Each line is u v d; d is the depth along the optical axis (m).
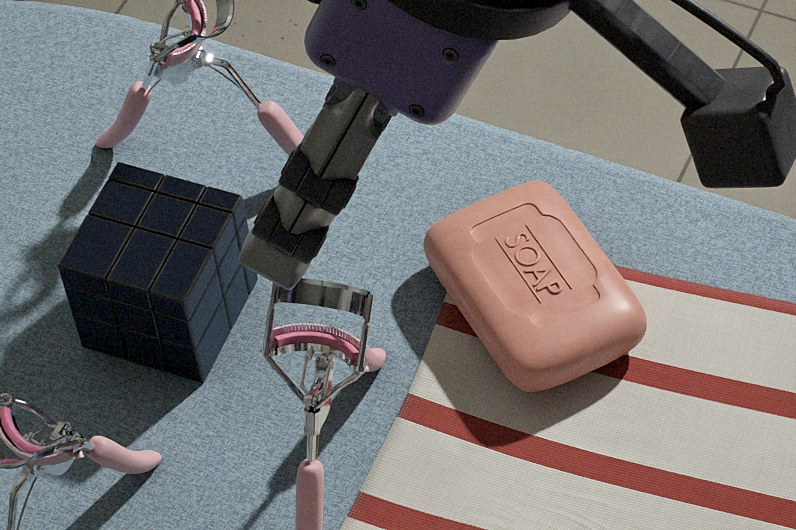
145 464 0.895
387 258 0.964
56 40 1.056
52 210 0.994
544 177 0.985
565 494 0.887
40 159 1.012
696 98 0.574
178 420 0.922
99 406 0.929
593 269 0.918
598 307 0.905
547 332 0.899
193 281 0.892
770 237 0.957
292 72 1.033
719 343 0.924
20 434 0.823
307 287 0.838
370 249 0.968
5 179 1.006
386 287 0.955
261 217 0.636
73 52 1.050
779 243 0.955
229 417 0.921
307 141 0.613
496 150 0.996
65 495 0.904
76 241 0.909
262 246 0.648
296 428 0.916
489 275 0.919
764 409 0.904
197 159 1.005
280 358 0.937
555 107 2.169
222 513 0.894
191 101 1.026
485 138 1.001
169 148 1.010
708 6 2.235
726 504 0.879
